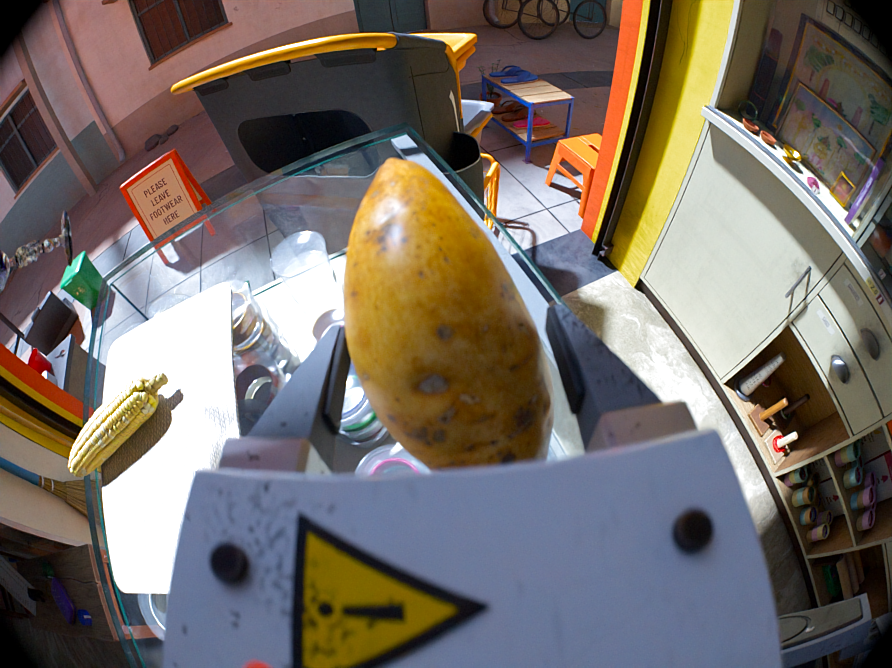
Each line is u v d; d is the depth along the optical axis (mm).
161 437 277
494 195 1561
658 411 68
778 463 935
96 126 2436
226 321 337
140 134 3009
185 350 324
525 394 92
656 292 1345
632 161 1101
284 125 885
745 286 885
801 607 646
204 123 3038
